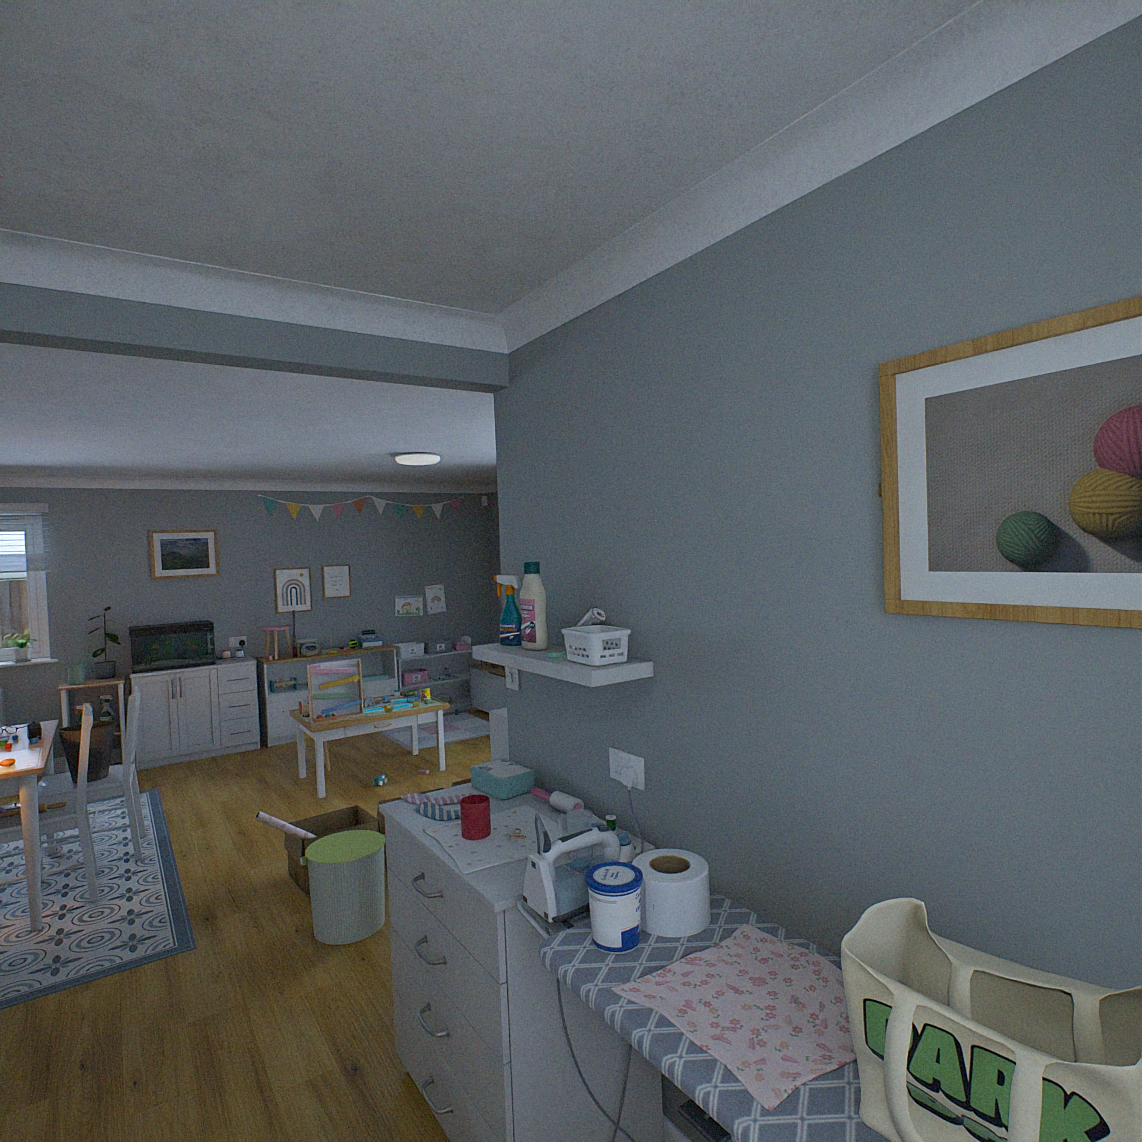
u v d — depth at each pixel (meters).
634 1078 1.770
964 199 1.109
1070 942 1.034
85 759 3.380
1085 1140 0.681
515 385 2.320
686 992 1.154
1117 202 0.945
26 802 3.122
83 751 3.376
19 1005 2.618
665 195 1.510
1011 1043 0.710
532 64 1.087
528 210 1.552
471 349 2.275
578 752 2.110
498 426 2.432
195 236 1.611
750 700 1.531
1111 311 0.936
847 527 1.311
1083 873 1.016
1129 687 0.960
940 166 1.138
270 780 5.195
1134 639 0.952
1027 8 0.987
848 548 1.312
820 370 1.344
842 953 0.859
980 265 1.094
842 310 1.298
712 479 1.594
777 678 1.466
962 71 1.084
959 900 1.169
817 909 1.409
